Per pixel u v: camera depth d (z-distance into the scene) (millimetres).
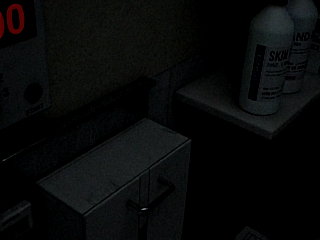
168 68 954
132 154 815
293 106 970
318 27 1188
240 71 1099
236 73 1088
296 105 974
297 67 980
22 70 599
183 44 965
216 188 1396
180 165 865
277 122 912
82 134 792
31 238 785
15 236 724
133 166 786
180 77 1001
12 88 597
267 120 917
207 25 1014
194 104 978
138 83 864
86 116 758
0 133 668
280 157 1804
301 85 1024
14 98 605
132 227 806
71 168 773
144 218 829
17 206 718
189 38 975
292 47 956
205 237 1474
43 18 596
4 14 545
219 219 1516
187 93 993
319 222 1429
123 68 837
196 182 1265
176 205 914
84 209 693
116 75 828
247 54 893
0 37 553
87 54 750
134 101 878
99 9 735
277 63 869
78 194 720
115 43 795
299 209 1474
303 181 1716
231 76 1074
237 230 1374
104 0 736
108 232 749
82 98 779
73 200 708
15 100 608
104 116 822
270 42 848
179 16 917
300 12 922
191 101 980
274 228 1392
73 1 686
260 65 875
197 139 1175
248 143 1472
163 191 849
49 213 748
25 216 727
